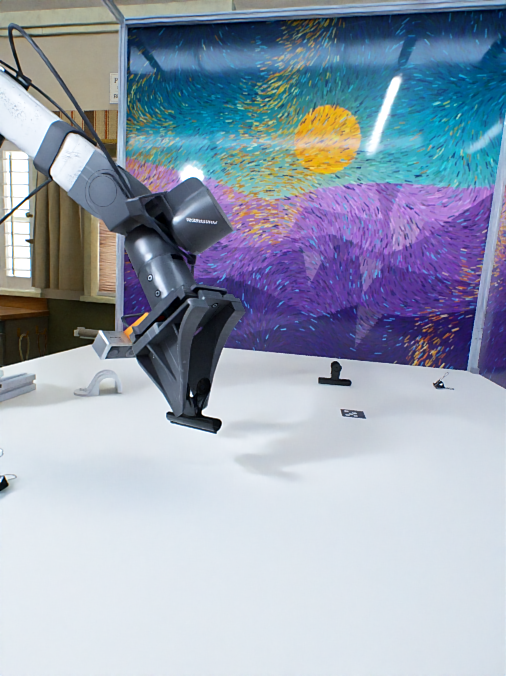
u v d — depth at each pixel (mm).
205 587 276
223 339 417
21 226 2238
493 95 1031
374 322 1164
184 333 365
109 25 1871
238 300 412
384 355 1172
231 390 776
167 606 258
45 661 217
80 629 238
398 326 1154
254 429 579
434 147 1072
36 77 1989
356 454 514
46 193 1921
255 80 1132
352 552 323
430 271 1117
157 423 577
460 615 267
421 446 555
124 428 551
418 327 1144
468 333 1121
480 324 1099
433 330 1137
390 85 1071
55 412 595
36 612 248
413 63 1054
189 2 1778
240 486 415
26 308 2169
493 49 1017
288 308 1205
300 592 277
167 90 1181
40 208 1914
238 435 552
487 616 267
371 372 1030
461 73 1037
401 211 1109
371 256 1140
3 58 2007
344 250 1152
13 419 557
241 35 1122
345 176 1124
